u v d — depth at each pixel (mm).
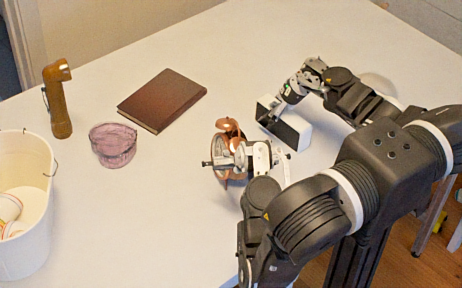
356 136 970
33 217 1367
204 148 1528
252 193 1127
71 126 1525
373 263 1167
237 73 1723
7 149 1353
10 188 1416
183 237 1349
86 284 1262
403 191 948
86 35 2149
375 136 971
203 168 1484
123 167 1476
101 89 1656
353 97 1307
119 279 1273
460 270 2285
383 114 1259
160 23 2360
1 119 1565
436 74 1756
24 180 1413
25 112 1585
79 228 1353
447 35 2541
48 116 1579
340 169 952
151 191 1431
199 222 1378
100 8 2124
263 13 1918
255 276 1065
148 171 1471
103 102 1622
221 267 1302
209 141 1544
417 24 2627
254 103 1644
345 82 1324
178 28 1849
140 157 1499
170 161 1495
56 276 1272
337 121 1611
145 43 1795
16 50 2043
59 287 1255
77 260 1299
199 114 1607
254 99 1654
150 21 2318
